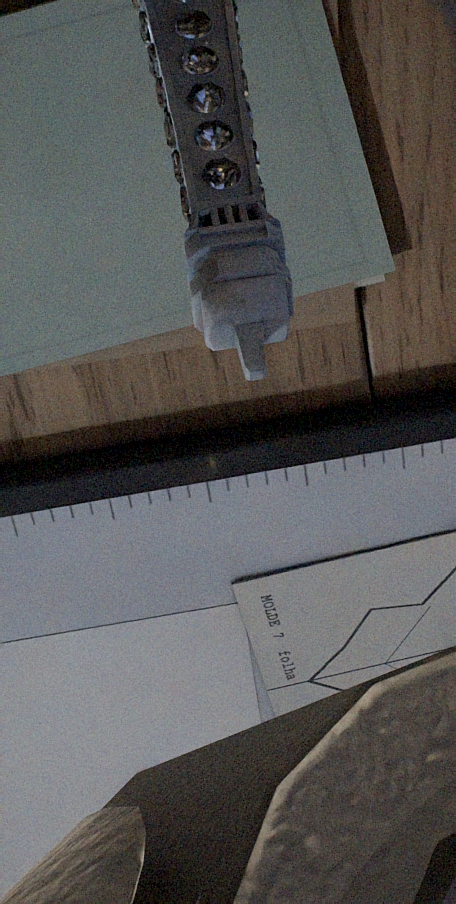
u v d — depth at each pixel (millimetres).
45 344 588
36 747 708
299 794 71
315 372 613
